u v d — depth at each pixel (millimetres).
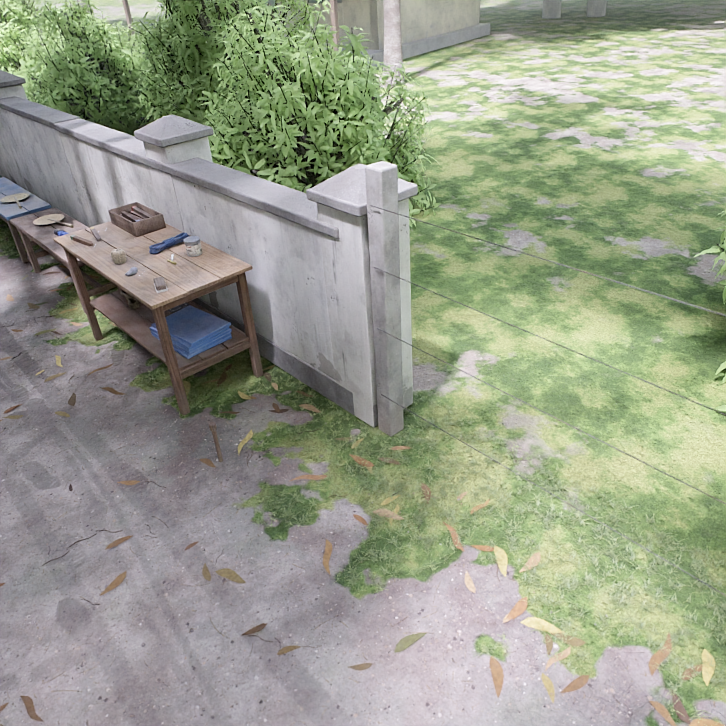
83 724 2146
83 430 3488
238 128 5470
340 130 5056
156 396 3715
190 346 3467
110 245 3799
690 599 2397
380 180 2541
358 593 2503
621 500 2845
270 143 5172
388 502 2900
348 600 2488
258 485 3050
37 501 3049
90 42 7988
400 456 3148
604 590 2457
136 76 8341
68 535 2856
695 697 2100
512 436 3244
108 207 4972
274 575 2608
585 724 2049
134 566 2689
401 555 2654
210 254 3580
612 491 2893
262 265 3526
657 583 2471
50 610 2531
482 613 2406
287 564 2650
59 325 4511
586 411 3388
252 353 3712
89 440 3412
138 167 4226
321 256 3058
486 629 2350
